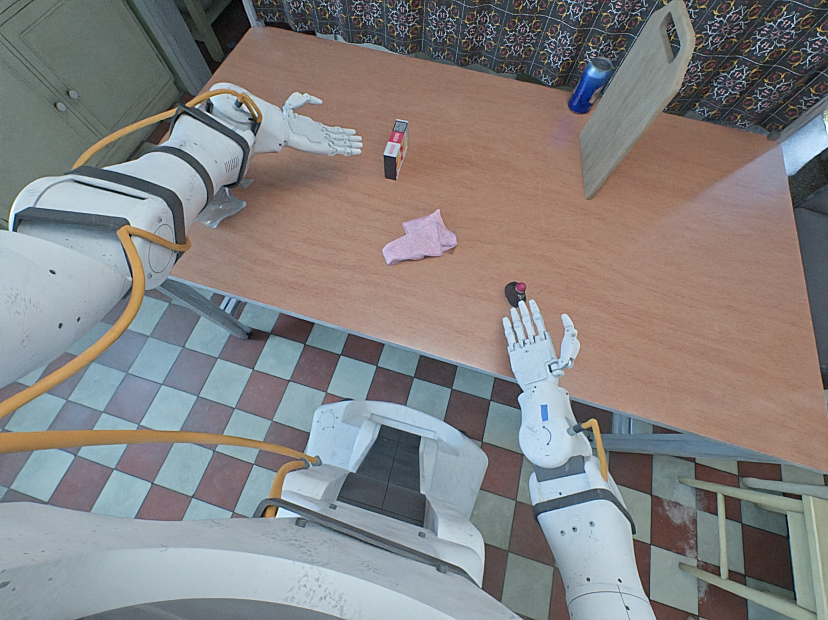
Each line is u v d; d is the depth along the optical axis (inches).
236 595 3.90
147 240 11.56
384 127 35.13
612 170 28.44
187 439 8.03
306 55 39.21
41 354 7.98
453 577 6.07
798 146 77.13
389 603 4.25
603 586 12.78
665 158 34.39
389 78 38.02
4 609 2.33
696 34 30.59
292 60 38.82
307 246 29.52
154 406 52.66
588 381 25.61
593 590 12.83
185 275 28.20
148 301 59.24
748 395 25.47
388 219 30.78
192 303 41.42
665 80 22.55
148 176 13.29
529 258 29.56
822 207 47.26
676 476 50.57
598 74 32.40
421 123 35.47
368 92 37.07
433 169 33.13
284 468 10.04
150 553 3.35
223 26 88.96
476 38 36.68
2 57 48.69
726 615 44.38
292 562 4.29
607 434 47.43
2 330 6.81
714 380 25.85
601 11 31.42
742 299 28.52
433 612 4.10
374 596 4.30
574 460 16.88
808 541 33.22
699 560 46.62
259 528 5.36
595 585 12.91
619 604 12.23
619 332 27.15
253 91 36.73
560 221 31.13
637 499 49.30
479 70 47.22
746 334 27.33
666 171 33.73
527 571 45.73
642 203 32.14
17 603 2.41
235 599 3.56
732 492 42.17
